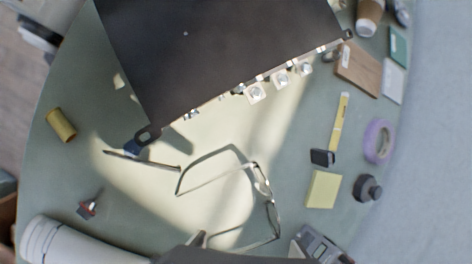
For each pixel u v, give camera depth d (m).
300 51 0.196
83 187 0.240
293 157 0.342
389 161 0.468
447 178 0.297
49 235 0.181
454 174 0.283
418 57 0.455
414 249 0.303
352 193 0.402
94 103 0.236
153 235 0.281
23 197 0.203
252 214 0.330
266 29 0.181
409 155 0.413
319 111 0.350
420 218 0.323
